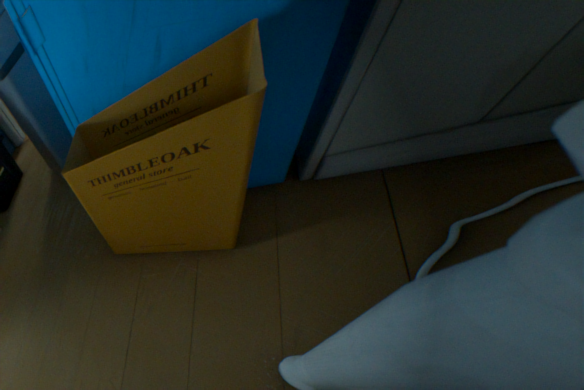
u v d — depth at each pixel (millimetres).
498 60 270
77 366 645
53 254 958
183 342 495
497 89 289
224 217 430
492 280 94
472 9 247
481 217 315
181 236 528
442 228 336
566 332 80
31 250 1092
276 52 327
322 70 328
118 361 573
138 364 538
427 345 117
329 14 283
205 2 308
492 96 295
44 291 890
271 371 388
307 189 466
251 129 279
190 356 475
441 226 337
